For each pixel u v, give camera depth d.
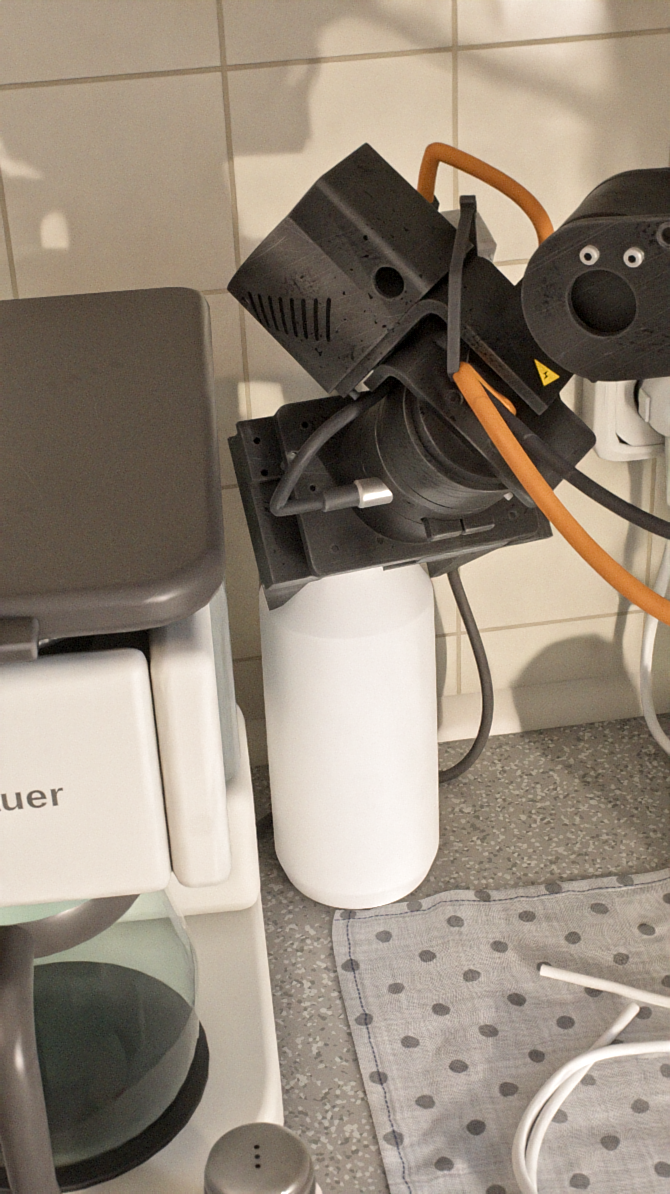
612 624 1.041
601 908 0.921
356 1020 0.862
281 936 0.914
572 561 1.015
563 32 0.861
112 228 0.876
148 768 0.610
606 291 0.626
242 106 0.855
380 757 0.872
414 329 0.731
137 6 0.824
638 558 1.021
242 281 0.671
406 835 0.905
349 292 0.659
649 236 0.598
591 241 0.607
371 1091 0.824
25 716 0.593
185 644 0.596
